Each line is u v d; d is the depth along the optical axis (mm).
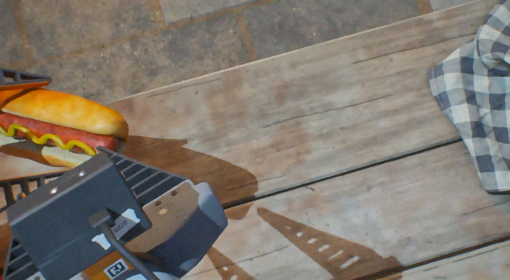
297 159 935
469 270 908
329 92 955
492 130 940
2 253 904
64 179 501
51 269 488
